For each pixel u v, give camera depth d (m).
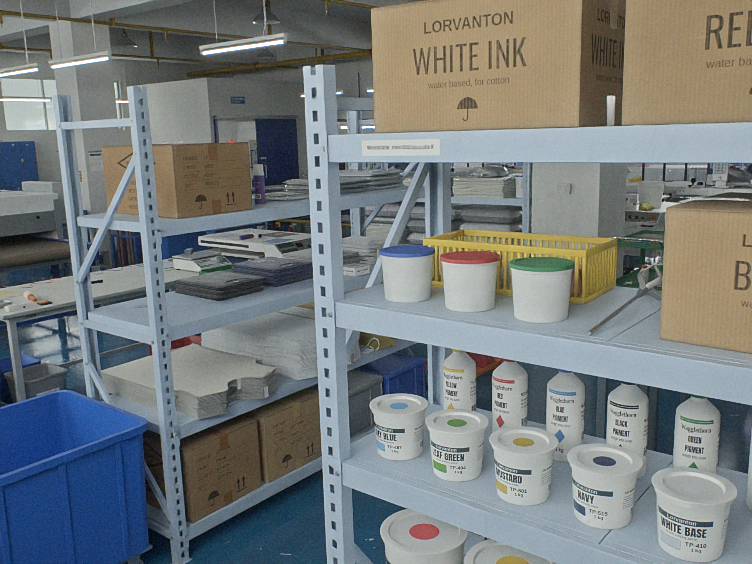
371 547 3.242
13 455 3.188
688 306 1.276
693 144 1.144
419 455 1.799
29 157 15.316
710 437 1.523
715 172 6.647
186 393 3.164
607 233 6.159
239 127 20.078
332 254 1.674
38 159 15.985
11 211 7.089
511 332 1.411
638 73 1.252
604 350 1.297
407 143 1.486
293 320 3.953
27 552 2.613
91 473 2.773
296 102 17.925
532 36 1.359
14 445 3.188
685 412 1.538
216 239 6.067
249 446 3.428
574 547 1.407
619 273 6.474
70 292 4.872
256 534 3.377
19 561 2.594
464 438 1.628
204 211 3.092
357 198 3.815
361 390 4.043
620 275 6.498
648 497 1.563
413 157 1.483
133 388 3.331
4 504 2.524
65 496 2.692
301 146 18.214
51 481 2.650
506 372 1.804
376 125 1.592
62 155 3.142
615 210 6.246
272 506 3.628
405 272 1.646
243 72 19.597
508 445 1.559
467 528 1.564
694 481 1.378
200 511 3.223
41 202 7.310
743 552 1.353
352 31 15.118
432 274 1.825
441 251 1.793
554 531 1.442
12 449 3.182
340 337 1.726
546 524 1.469
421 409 1.759
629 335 1.352
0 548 2.533
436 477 1.682
